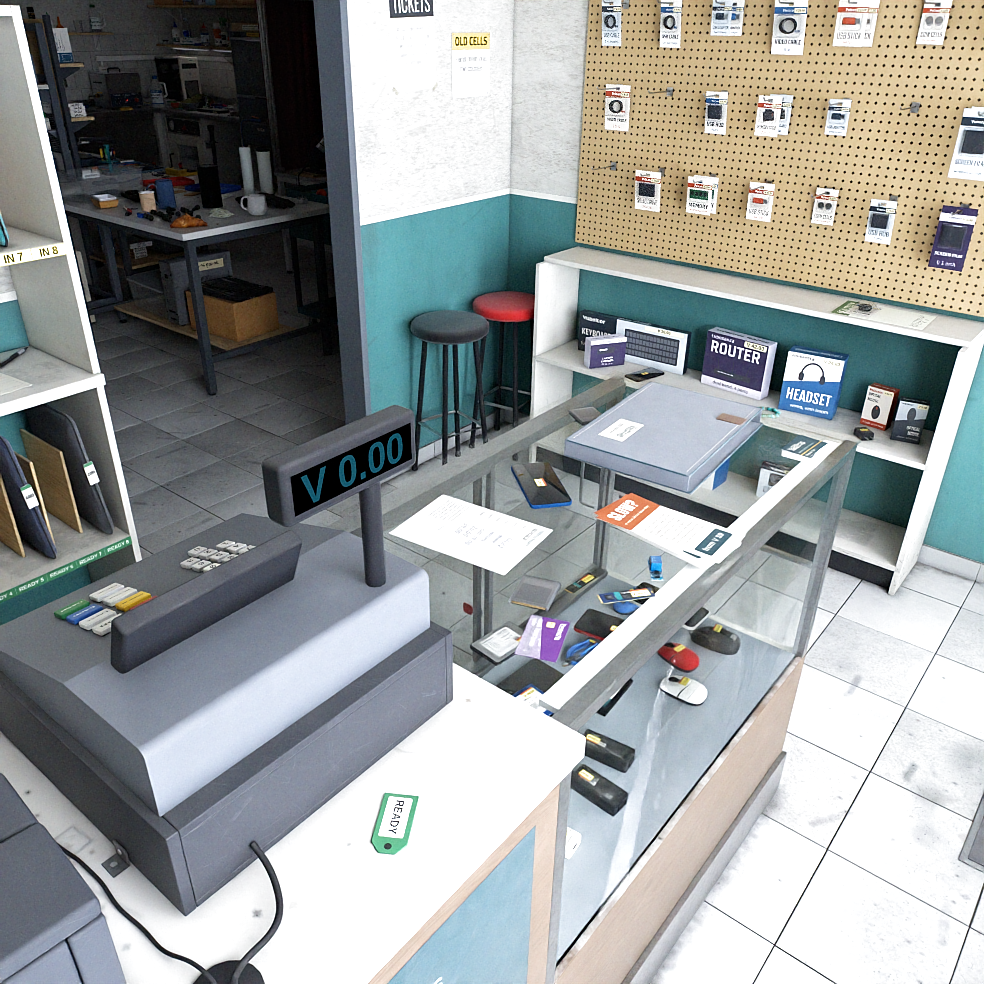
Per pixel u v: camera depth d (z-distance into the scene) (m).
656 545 1.303
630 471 1.502
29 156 1.841
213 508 3.277
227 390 4.307
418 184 3.111
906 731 2.286
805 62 2.630
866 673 2.488
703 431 1.593
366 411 3.259
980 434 2.729
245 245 7.016
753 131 2.803
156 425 3.931
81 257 5.023
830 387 2.840
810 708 2.358
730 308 3.105
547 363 3.484
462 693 1.018
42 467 2.256
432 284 3.338
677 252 3.132
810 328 2.947
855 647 2.590
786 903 1.836
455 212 3.310
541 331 3.377
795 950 1.743
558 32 3.130
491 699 1.010
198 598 0.787
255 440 3.804
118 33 7.847
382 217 3.023
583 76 3.132
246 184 4.498
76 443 2.090
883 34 2.473
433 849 0.827
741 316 3.090
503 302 3.432
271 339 4.421
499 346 3.689
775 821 2.026
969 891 1.866
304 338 5.013
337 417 4.032
